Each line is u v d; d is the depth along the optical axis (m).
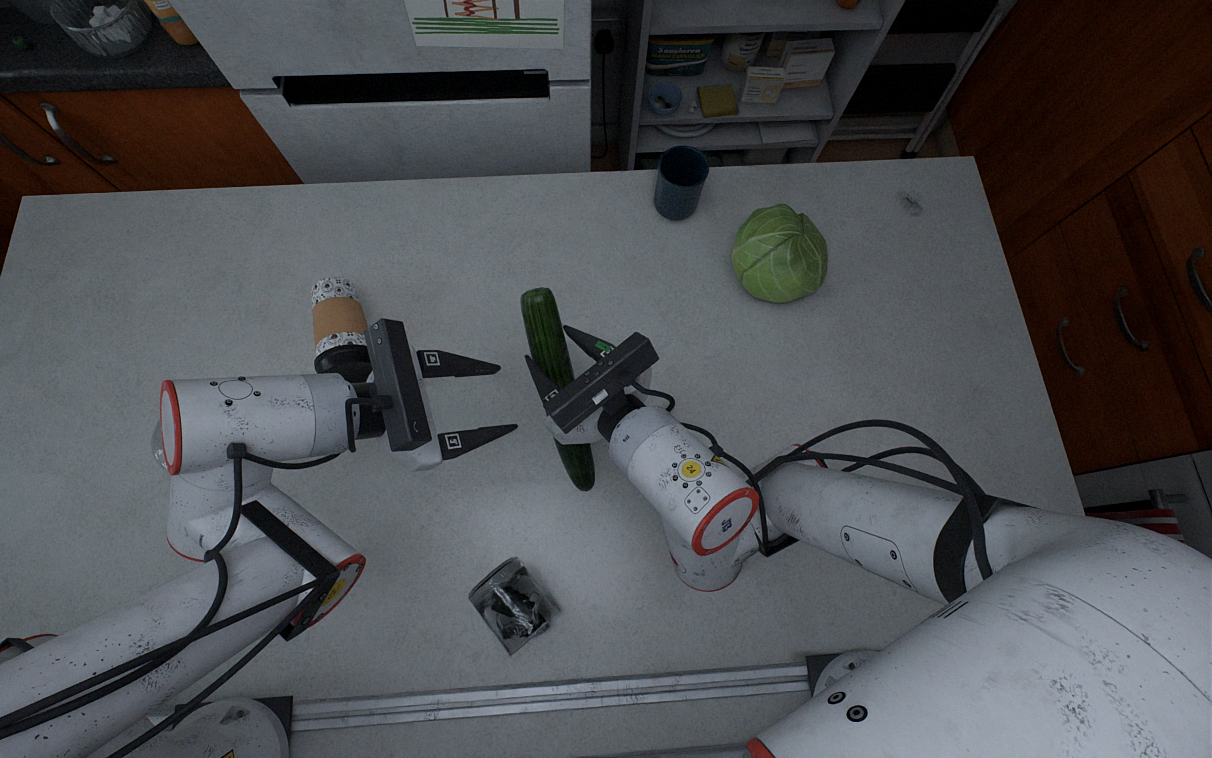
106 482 0.835
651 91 1.511
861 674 0.253
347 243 0.961
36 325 0.906
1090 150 1.347
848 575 0.819
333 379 0.550
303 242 0.960
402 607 0.793
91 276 0.933
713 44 1.585
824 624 0.798
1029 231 1.538
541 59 0.866
